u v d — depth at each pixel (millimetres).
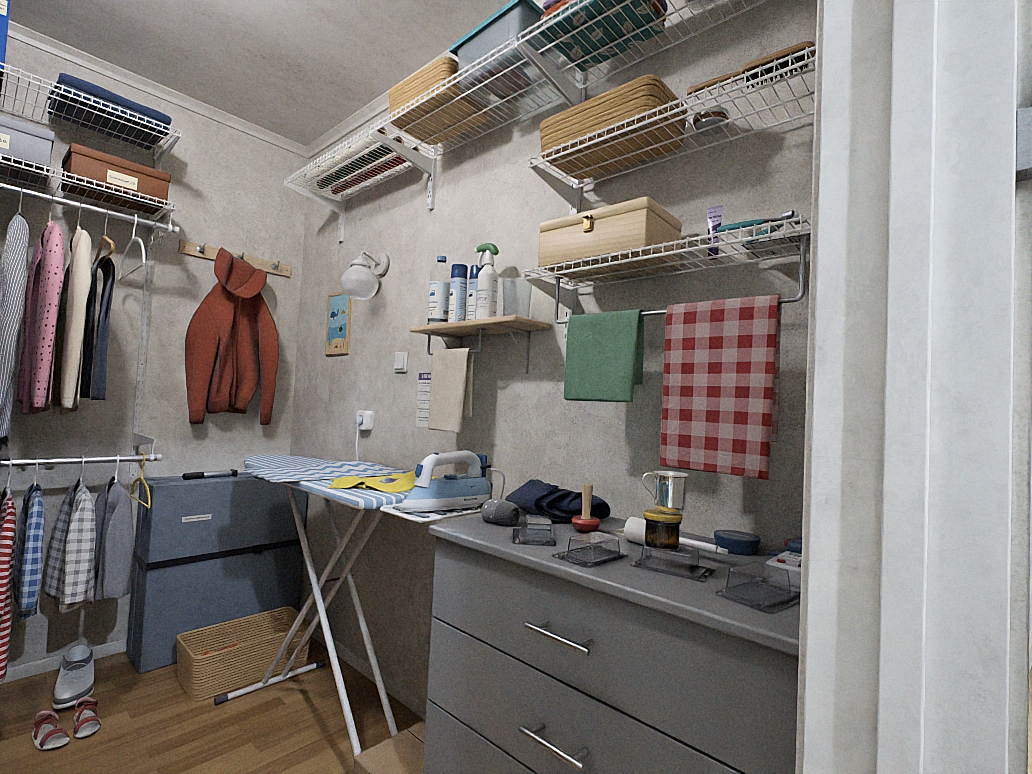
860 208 416
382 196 2233
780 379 1098
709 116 1118
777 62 919
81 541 1692
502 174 1726
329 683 2012
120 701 1829
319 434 2487
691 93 1074
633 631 818
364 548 2155
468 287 1808
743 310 1001
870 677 392
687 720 751
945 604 366
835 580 412
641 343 1177
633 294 1355
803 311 1076
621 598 836
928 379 371
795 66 897
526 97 1672
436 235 1953
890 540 380
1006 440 350
